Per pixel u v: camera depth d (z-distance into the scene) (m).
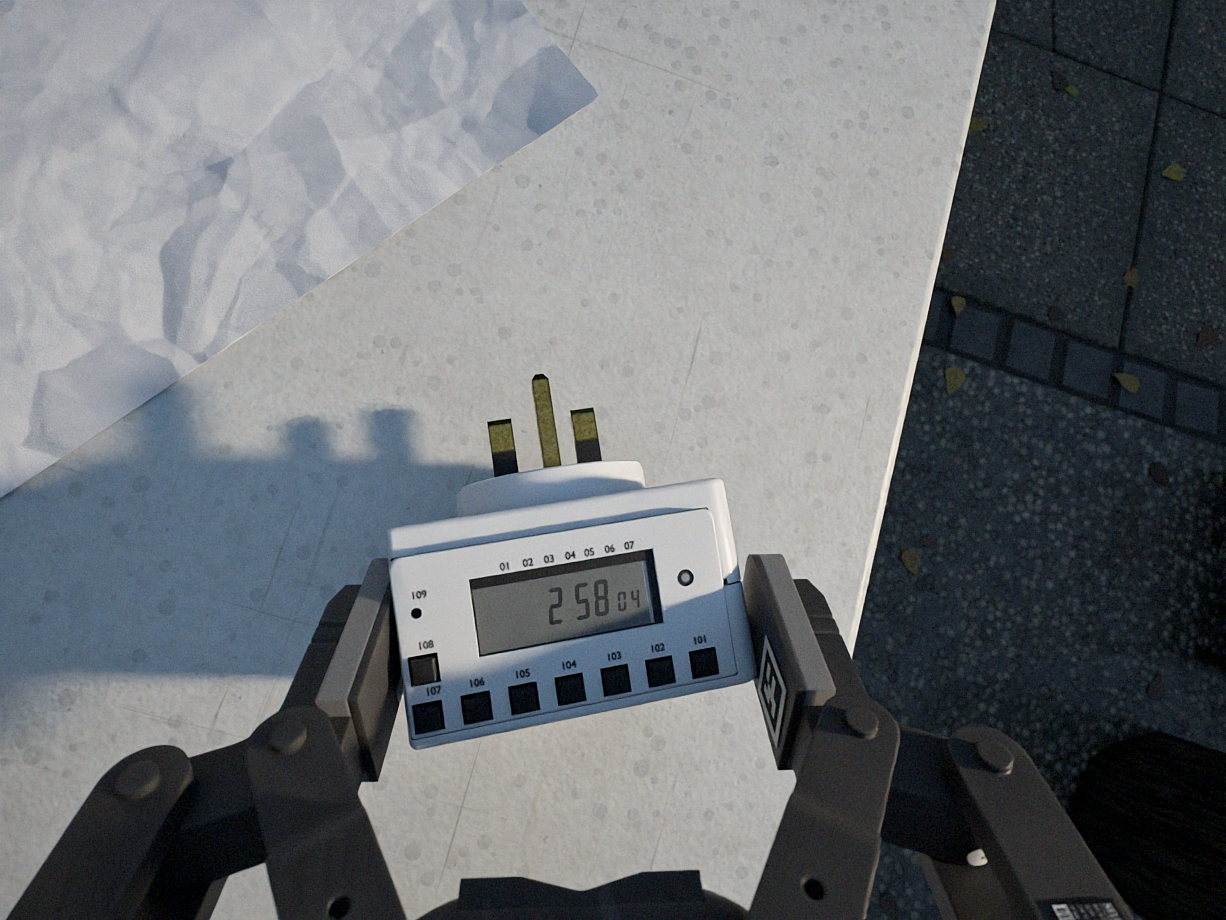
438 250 0.211
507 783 0.190
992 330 1.069
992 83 1.141
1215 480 1.079
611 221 0.220
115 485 0.189
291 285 0.202
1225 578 1.054
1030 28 1.170
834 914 0.077
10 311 0.191
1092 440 1.062
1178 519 1.059
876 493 0.217
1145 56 1.192
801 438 0.217
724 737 0.199
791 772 0.200
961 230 1.089
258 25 0.213
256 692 0.185
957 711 0.967
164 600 0.186
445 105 0.218
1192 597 1.042
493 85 0.221
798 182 0.231
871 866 0.082
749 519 0.211
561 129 0.223
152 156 0.203
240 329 0.198
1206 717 1.014
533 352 0.210
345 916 0.076
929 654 0.975
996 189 1.109
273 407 0.198
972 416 1.042
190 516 0.190
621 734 0.196
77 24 0.206
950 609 0.989
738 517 0.210
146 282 0.197
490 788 0.189
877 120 0.239
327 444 0.198
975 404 1.045
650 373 0.214
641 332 0.216
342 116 0.213
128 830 0.088
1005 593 1.004
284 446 0.196
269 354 0.200
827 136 0.235
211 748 0.182
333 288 0.205
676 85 0.231
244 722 0.184
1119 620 1.020
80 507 0.187
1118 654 1.012
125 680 0.182
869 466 0.218
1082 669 1.001
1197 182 1.163
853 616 0.210
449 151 0.215
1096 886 0.085
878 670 0.962
